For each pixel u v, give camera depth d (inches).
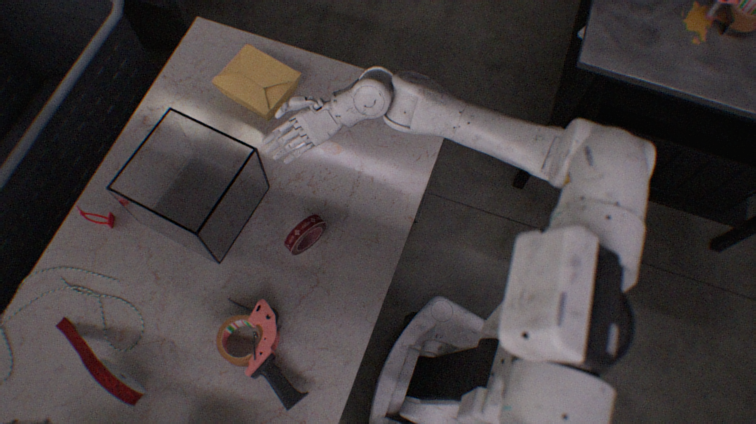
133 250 47.53
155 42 94.93
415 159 51.68
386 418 59.09
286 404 41.07
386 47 95.35
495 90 92.10
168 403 42.53
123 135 52.17
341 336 44.88
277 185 50.32
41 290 45.95
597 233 22.00
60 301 45.60
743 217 73.93
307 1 99.29
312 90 54.63
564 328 17.95
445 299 62.38
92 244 47.68
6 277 54.47
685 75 55.09
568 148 26.06
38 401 42.38
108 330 44.71
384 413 59.28
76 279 46.39
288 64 55.87
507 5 99.80
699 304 77.80
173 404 42.51
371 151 51.94
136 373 43.39
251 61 52.91
